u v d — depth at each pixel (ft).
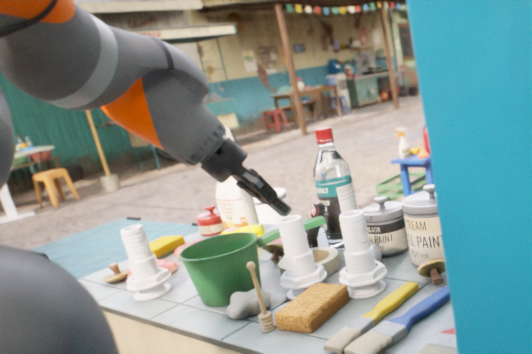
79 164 28.638
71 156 29.237
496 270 1.645
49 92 2.227
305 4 32.448
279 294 3.067
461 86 1.488
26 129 27.279
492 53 1.405
